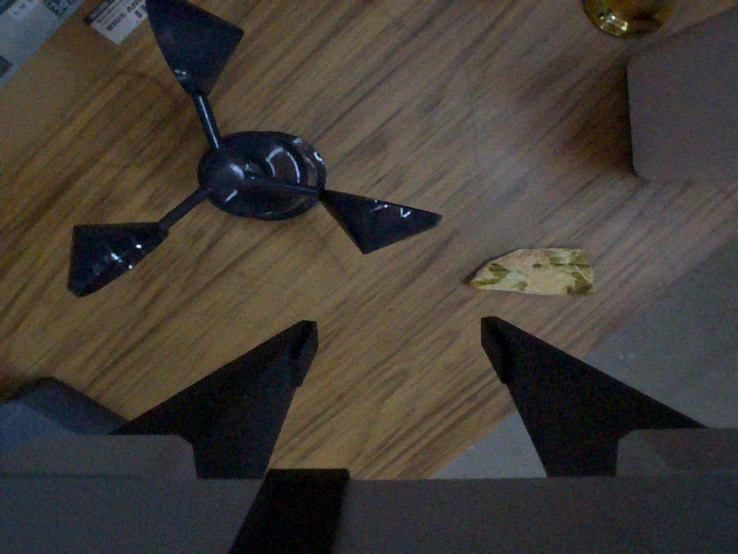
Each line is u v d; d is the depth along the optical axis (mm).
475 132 417
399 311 446
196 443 70
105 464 58
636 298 447
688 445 57
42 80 353
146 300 442
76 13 320
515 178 425
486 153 421
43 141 414
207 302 443
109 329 446
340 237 433
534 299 446
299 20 399
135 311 443
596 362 1360
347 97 411
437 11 399
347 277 440
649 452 57
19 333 446
